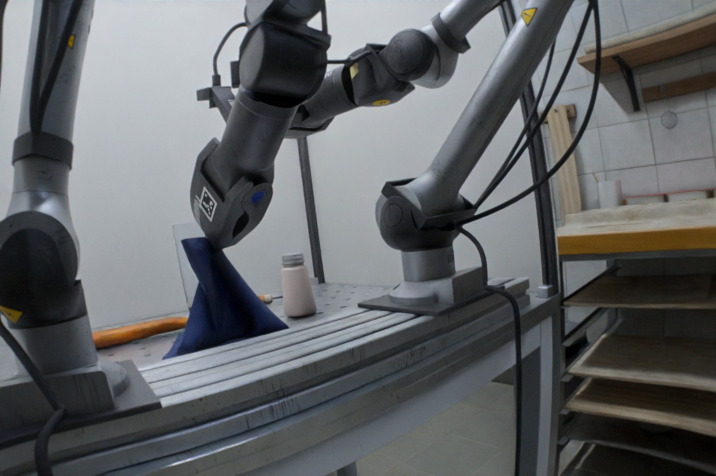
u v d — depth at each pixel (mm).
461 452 1546
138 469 226
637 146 1473
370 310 504
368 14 836
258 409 295
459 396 443
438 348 424
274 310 780
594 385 1242
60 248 220
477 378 465
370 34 841
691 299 852
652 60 1315
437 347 423
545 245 592
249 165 430
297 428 300
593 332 1730
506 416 1779
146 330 610
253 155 422
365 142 901
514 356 521
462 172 452
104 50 757
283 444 292
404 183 504
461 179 459
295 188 1067
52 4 235
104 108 764
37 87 211
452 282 441
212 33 926
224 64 948
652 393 1059
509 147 634
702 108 1233
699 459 868
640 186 1489
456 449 1578
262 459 280
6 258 193
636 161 1487
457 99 699
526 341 543
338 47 929
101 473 215
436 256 476
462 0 408
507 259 665
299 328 444
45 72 234
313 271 1090
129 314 790
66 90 247
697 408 909
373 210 909
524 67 382
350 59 498
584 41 1565
